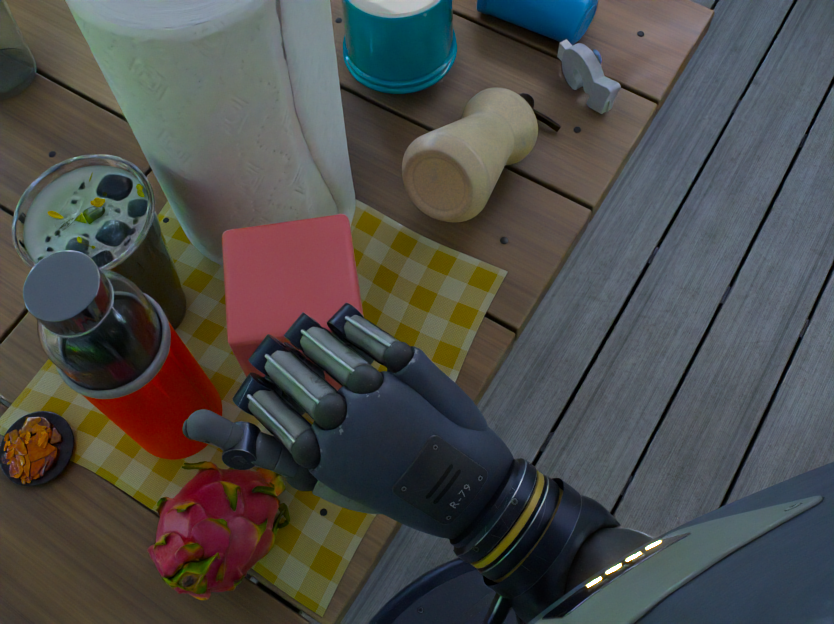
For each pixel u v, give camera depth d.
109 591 0.588
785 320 1.456
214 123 0.513
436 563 1.302
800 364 1.419
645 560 0.256
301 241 0.495
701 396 1.402
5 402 1.447
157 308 0.508
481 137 0.631
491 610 0.422
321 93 0.572
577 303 1.486
